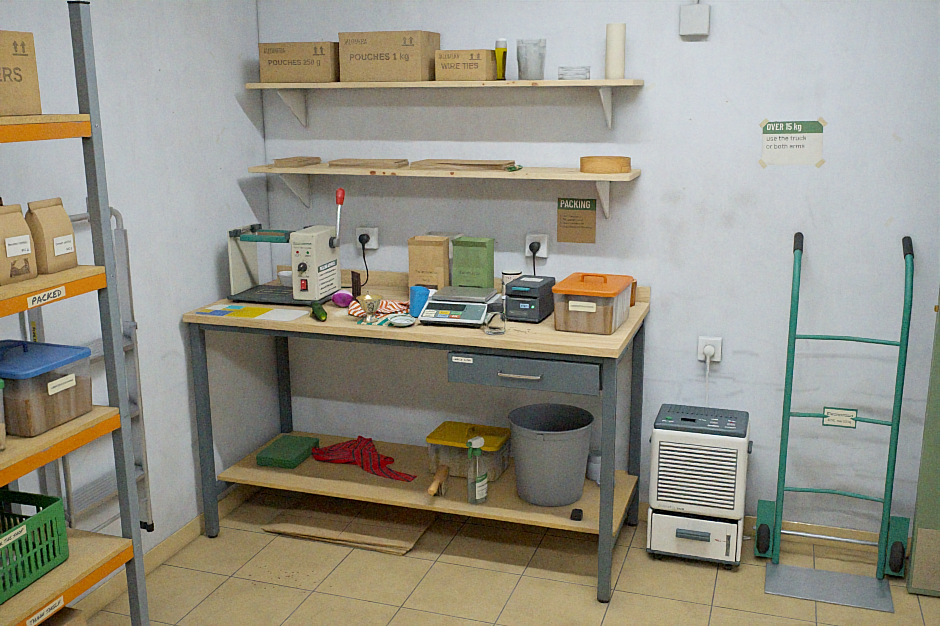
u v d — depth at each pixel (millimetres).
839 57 3167
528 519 3299
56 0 2788
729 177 3368
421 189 3759
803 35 3187
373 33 3437
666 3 3305
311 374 4119
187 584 3308
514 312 3257
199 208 3536
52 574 2384
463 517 3808
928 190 3170
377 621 3068
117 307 2447
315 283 3483
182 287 3469
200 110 3501
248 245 3690
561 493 3380
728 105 3315
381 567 3415
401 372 3973
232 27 3661
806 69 3208
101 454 3111
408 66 3423
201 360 3478
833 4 3137
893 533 3242
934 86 3096
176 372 3470
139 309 3245
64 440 2300
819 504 3527
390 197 3810
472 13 3534
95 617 3105
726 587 3260
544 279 3317
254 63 3827
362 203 3856
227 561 3467
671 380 3604
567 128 3516
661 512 3556
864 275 3296
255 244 3742
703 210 3423
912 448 3374
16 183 2691
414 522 3696
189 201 3474
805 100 3231
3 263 2154
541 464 3343
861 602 3146
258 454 3802
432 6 3578
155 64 3238
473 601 3184
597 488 3549
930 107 3113
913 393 3331
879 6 3095
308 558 3485
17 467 2162
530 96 3534
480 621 3064
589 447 3774
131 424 3207
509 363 3069
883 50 3120
